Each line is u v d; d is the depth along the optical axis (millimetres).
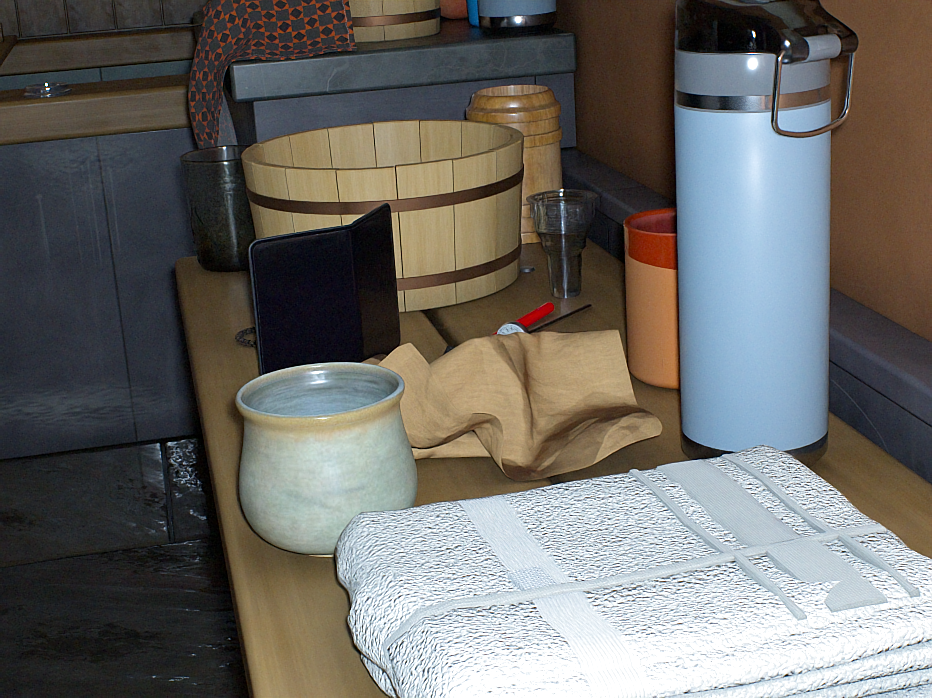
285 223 1176
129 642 1669
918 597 585
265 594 723
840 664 564
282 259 984
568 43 1529
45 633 1701
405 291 1169
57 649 1663
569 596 606
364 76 1493
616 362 908
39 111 2096
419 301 1174
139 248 2191
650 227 998
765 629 570
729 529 662
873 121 941
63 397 2227
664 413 928
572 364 910
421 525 684
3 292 2166
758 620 575
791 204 766
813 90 756
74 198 2151
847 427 886
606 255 1309
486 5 1537
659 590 609
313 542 734
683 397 831
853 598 581
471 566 641
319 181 1143
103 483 2128
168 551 1894
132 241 2186
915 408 836
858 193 973
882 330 924
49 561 1887
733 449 808
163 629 1695
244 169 1215
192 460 2190
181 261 1382
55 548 1920
